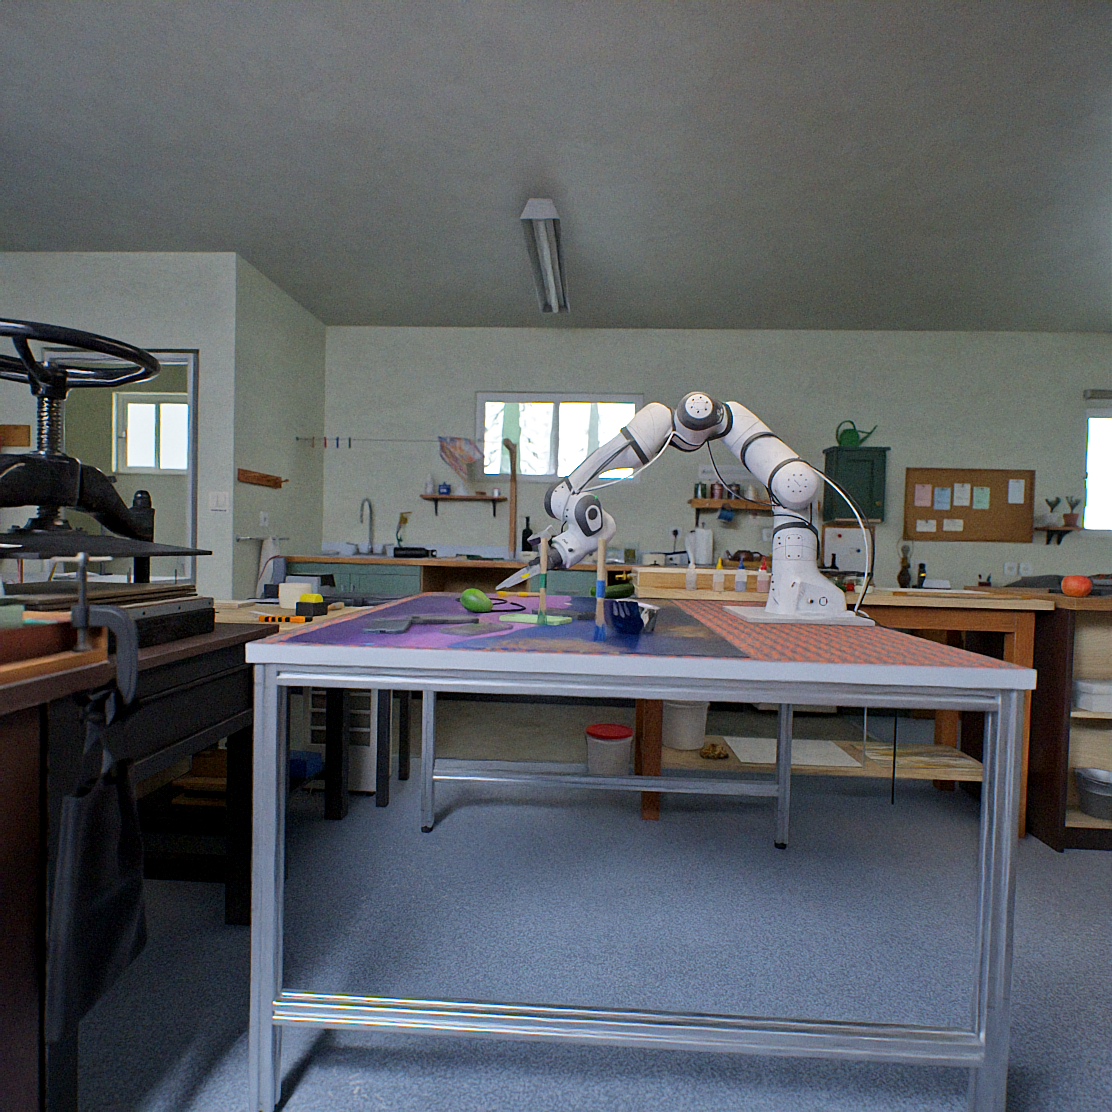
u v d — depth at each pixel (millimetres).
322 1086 1268
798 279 3878
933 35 2027
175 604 1506
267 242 3573
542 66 2202
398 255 3693
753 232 3317
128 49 2174
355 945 1711
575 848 2290
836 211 3091
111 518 1560
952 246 3412
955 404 4718
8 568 3831
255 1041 1173
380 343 4936
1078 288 3902
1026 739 2452
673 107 2390
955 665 1110
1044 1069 1357
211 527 3758
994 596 2446
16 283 3783
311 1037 1392
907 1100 1271
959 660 1163
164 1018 1436
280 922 1194
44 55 2211
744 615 1719
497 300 4340
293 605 2433
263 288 4021
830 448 4608
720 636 1382
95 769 1223
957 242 3367
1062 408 4678
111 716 975
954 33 2017
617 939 1767
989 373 4699
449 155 2724
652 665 1113
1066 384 4672
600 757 2931
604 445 1870
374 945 1713
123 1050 1344
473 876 2080
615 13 1975
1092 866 2256
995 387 4699
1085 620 2495
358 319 4787
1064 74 2177
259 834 1163
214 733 1586
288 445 4404
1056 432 4685
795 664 1101
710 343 4802
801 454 4787
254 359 3939
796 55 2124
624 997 1540
